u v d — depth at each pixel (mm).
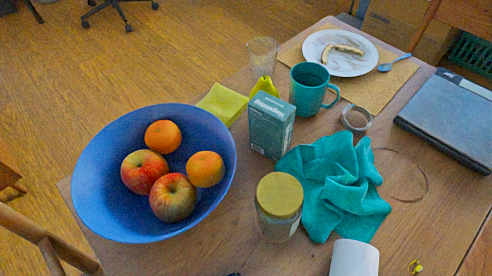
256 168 552
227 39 2059
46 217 1250
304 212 481
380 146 585
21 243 1182
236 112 625
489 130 571
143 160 470
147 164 459
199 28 2142
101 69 1851
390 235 475
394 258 453
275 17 2241
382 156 570
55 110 1632
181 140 541
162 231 430
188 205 438
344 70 713
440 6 996
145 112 510
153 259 450
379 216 492
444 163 561
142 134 522
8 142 1494
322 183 529
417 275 438
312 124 620
